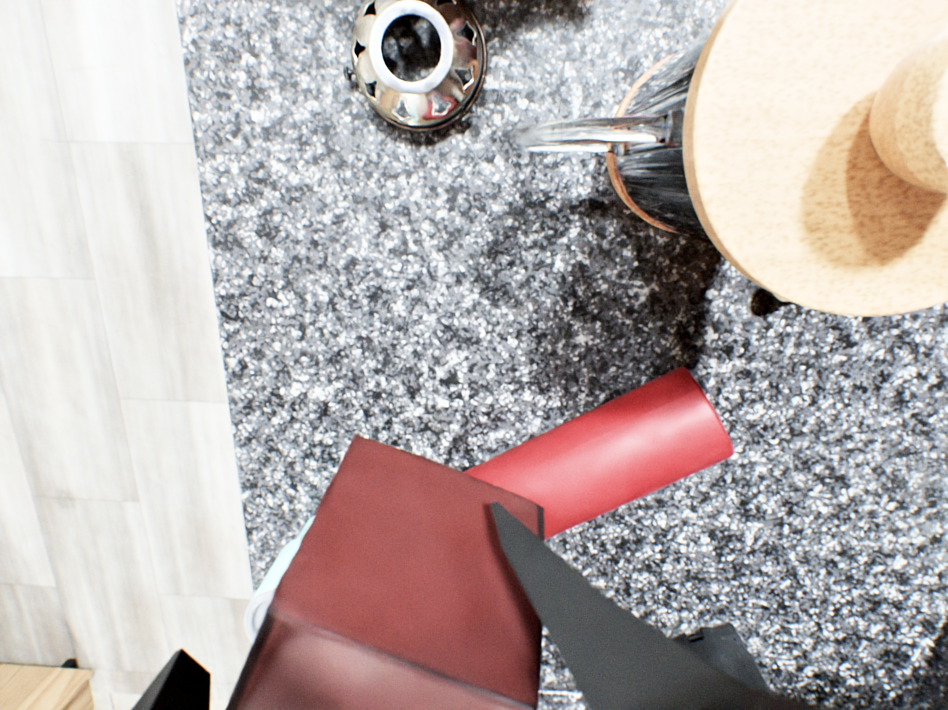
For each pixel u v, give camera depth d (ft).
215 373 4.423
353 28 0.910
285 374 1.113
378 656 0.293
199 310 4.265
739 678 1.110
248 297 1.067
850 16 0.383
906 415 1.055
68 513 4.949
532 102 0.927
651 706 0.203
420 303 1.048
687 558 1.186
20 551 5.120
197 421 4.570
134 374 4.473
